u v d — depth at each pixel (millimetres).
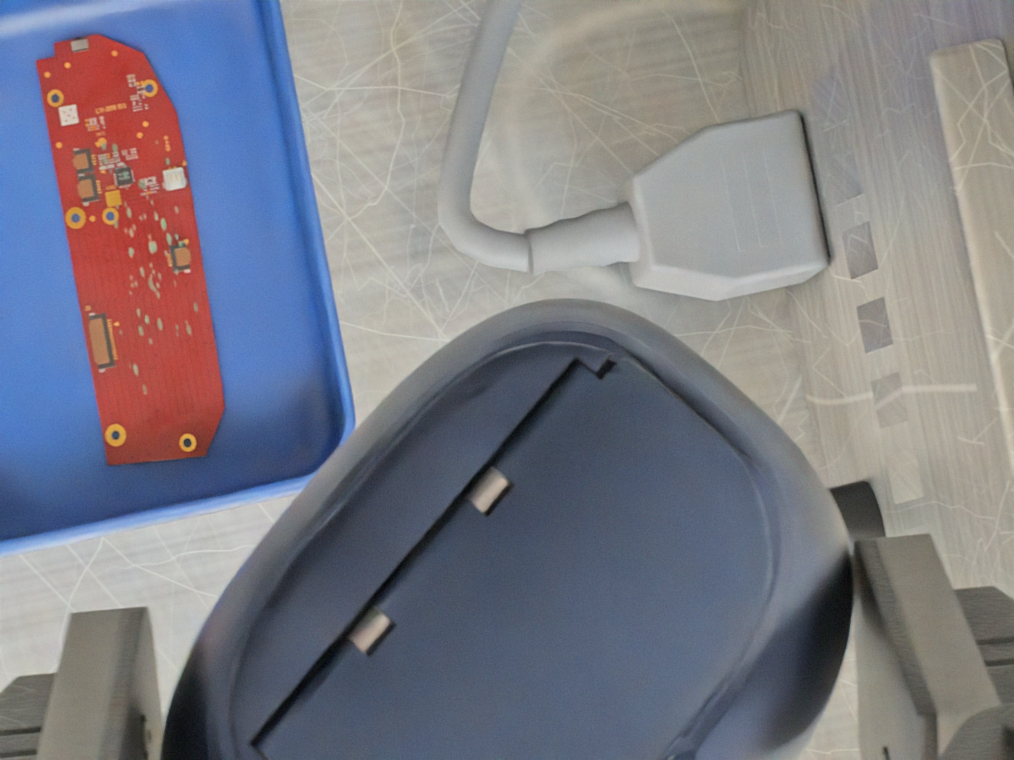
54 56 596
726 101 614
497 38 574
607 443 259
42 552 589
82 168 593
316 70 605
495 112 608
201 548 593
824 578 259
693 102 614
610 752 250
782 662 255
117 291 592
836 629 261
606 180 610
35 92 595
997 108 445
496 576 256
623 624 254
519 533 257
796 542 257
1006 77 446
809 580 257
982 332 443
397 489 259
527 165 608
